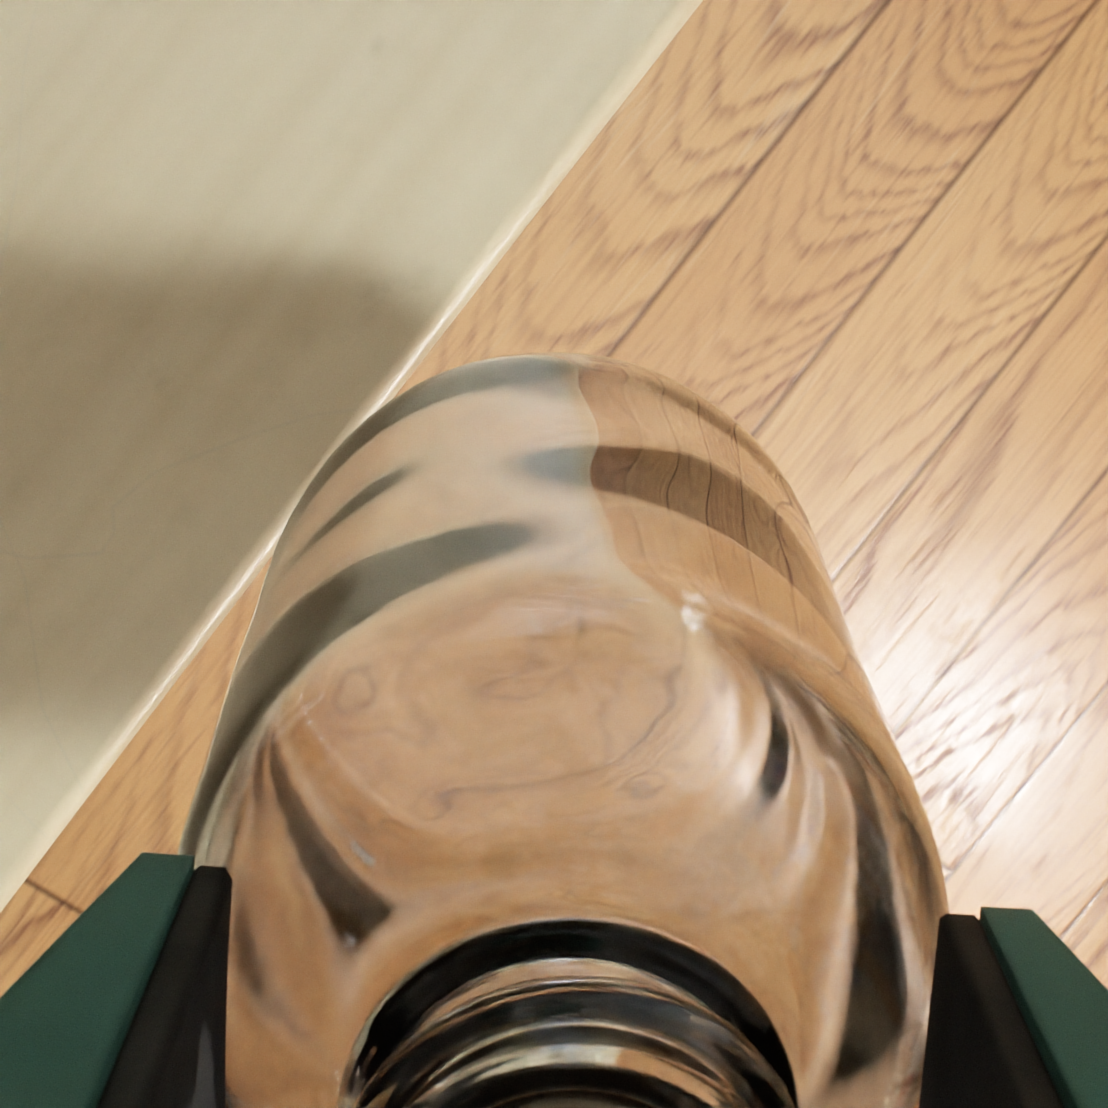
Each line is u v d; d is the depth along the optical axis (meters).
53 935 1.211
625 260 1.163
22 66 0.212
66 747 0.234
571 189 1.145
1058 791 1.320
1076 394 1.242
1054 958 0.126
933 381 1.221
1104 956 1.365
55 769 0.234
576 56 0.223
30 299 0.219
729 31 1.137
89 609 0.230
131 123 0.215
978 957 0.127
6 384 0.221
